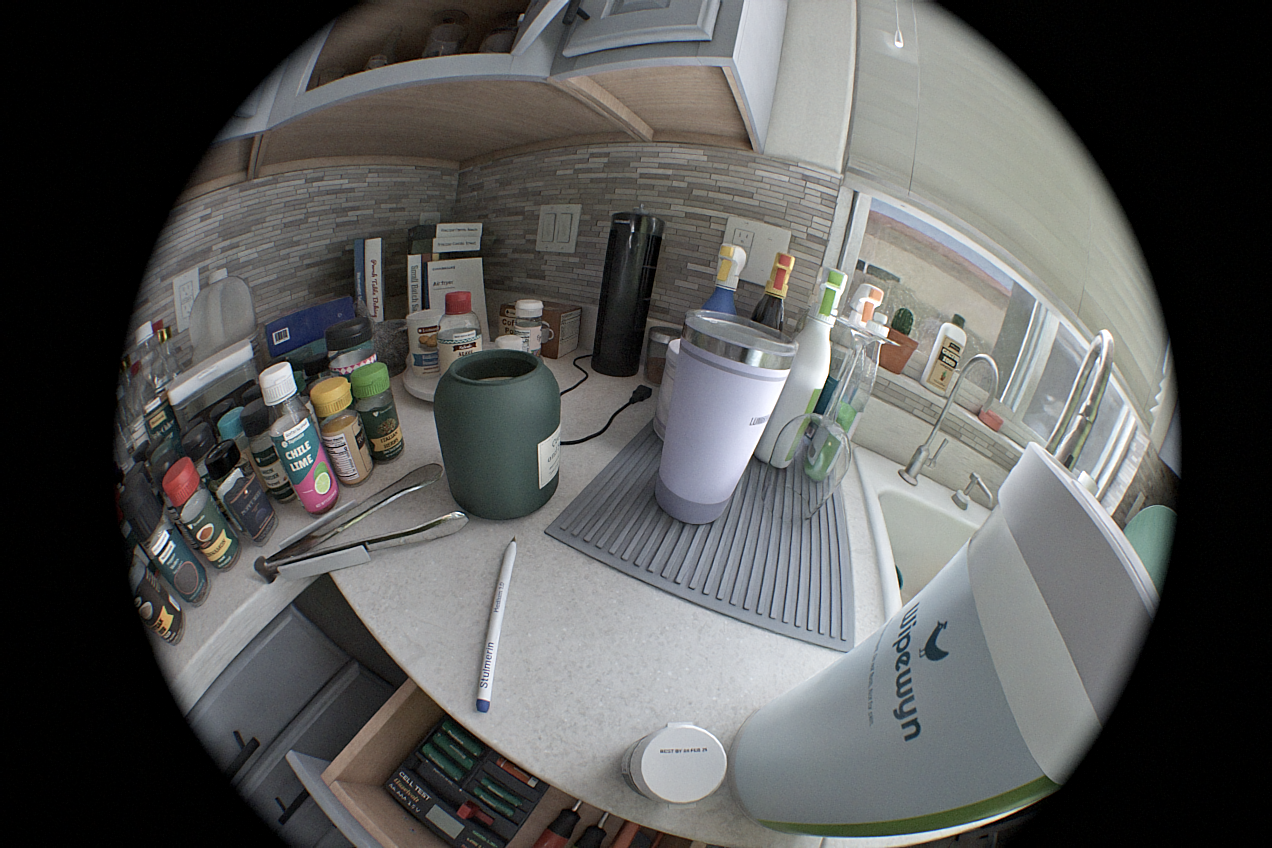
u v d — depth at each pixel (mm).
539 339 493
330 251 396
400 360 452
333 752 161
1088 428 135
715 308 443
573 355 649
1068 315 199
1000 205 214
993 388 252
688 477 268
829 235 409
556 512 290
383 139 283
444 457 233
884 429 508
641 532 281
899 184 305
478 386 205
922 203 317
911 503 408
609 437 411
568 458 360
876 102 235
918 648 61
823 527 323
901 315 431
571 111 338
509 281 706
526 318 579
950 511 388
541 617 202
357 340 239
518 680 160
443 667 150
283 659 134
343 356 266
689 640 207
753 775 102
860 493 404
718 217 473
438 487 281
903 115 225
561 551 255
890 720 54
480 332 405
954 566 67
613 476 343
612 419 443
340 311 350
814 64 226
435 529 223
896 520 429
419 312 410
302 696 145
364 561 186
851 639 209
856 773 53
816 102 280
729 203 451
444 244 527
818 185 370
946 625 54
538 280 674
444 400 204
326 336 214
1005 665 63
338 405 203
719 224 478
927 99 167
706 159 419
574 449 377
